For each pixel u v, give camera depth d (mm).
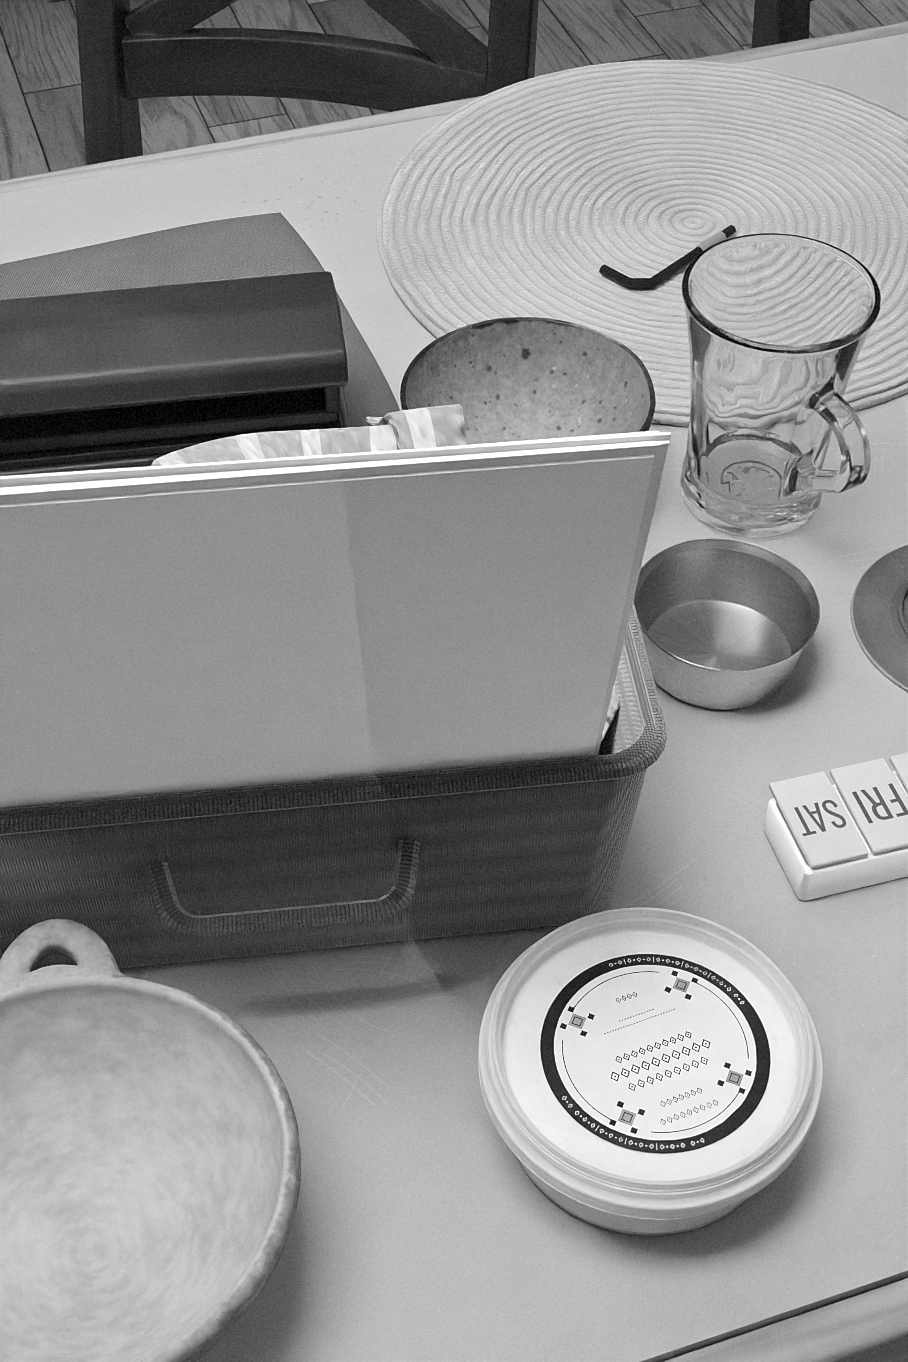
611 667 592
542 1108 629
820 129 1120
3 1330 599
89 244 1046
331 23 3093
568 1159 606
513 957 718
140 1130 646
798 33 1677
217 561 514
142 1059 646
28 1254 625
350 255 1039
